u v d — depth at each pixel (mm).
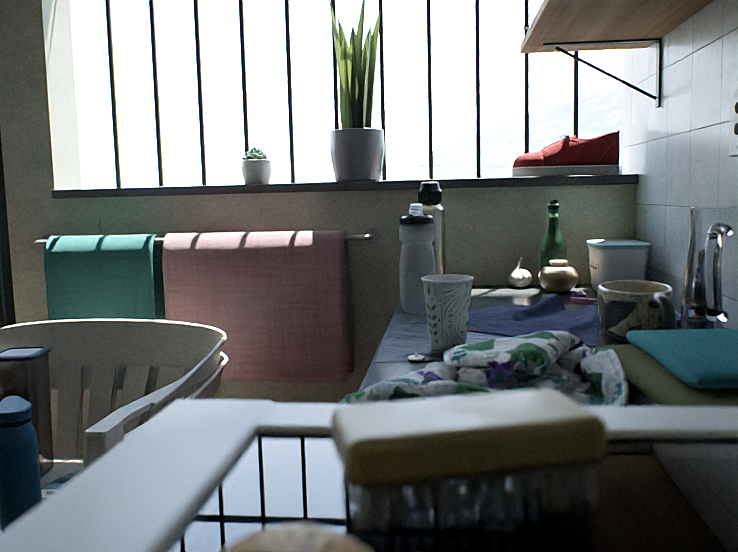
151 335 1687
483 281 1835
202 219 1901
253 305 1801
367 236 1783
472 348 849
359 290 1874
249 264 1787
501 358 787
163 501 335
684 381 662
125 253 1826
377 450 302
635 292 1011
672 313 891
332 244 1769
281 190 1847
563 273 1594
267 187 1850
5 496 1243
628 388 779
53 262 1845
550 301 1359
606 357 800
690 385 664
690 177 1372
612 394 767
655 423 433
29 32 1895
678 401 634
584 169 1782
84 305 1852
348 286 1845
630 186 1766
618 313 940
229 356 1824
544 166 1776
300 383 1923
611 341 955
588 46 1611
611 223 1781
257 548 230
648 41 1550
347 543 237
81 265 1838
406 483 308
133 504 332
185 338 1677
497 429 315
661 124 1553
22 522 315
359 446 302
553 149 1779
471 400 355
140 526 309
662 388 670
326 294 1779
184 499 337
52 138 1929
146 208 1915
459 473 311
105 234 1937
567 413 330
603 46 1615
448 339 1047
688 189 1385
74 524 313
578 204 1785
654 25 1414
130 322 1693
